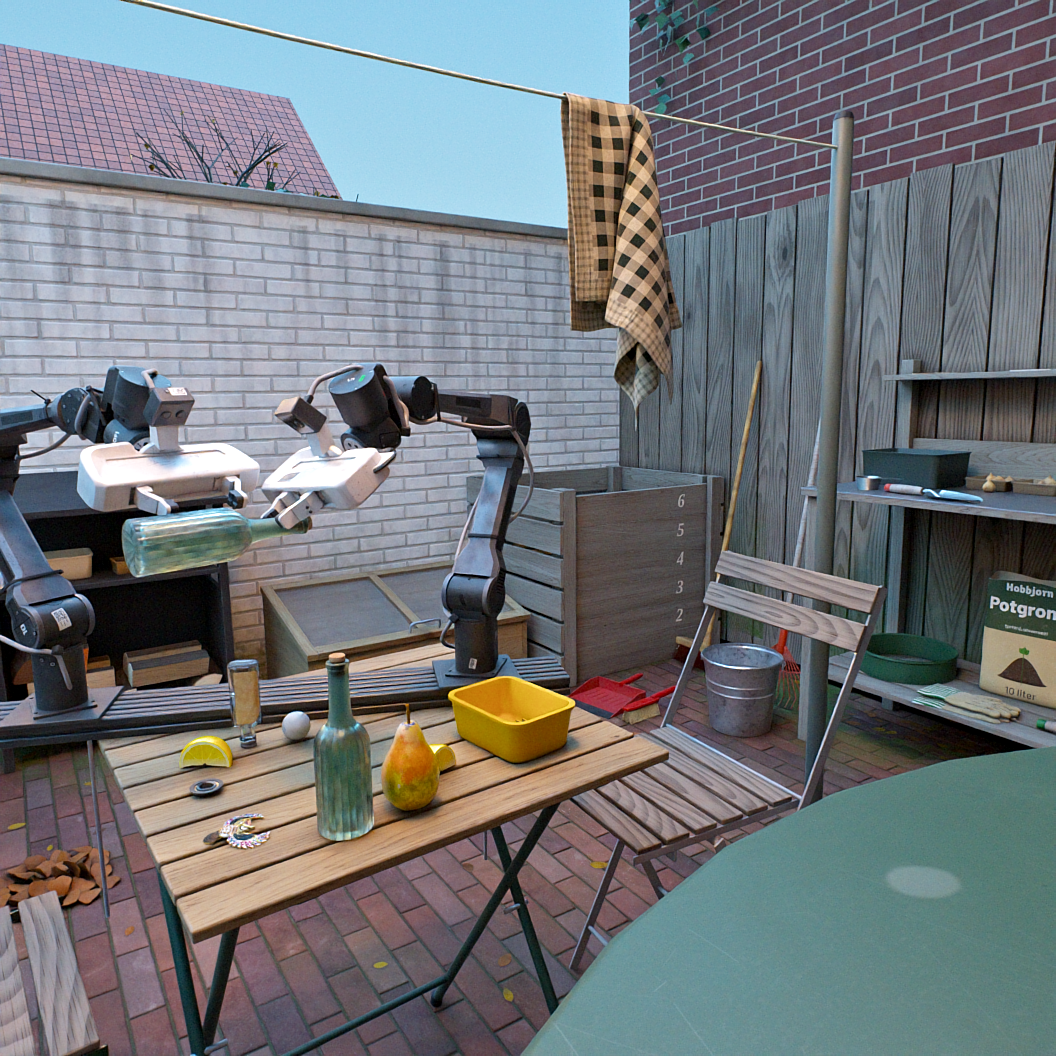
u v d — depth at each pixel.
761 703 2.730
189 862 0.821
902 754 2.608
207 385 3.065
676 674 3.385
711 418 3.641
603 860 2.039
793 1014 0.095
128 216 2.851
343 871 0.803
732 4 3.613
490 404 1.229
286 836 0.867
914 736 2.747
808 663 2.670
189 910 0.744
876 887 0.119
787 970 0.103
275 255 3.142
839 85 3.212
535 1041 0.098
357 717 1.186
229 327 3.082
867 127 3.130
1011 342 2.538
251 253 3.093
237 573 3.215
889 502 2.345
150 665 2.770
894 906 0.114
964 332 2.657
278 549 3.293
